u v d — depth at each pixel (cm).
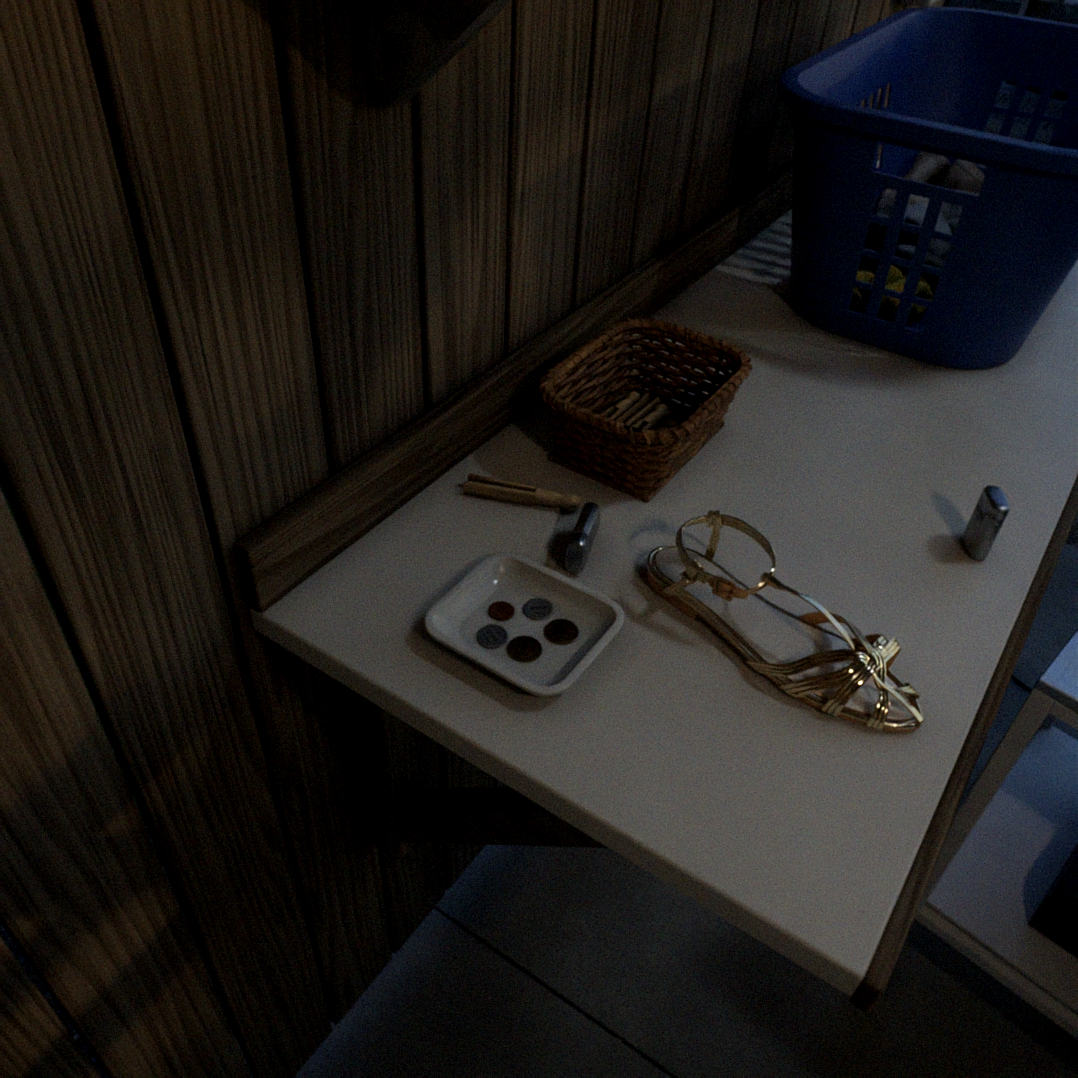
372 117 66.5
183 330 60.4
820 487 91.4
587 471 91.0
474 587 77.6
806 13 122.9
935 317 105.6
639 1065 134.2
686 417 98.9
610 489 90.2
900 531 86.8
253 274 63.3
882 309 112.3
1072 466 95.4
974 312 103.0
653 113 100.0
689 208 117.4
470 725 68.5
